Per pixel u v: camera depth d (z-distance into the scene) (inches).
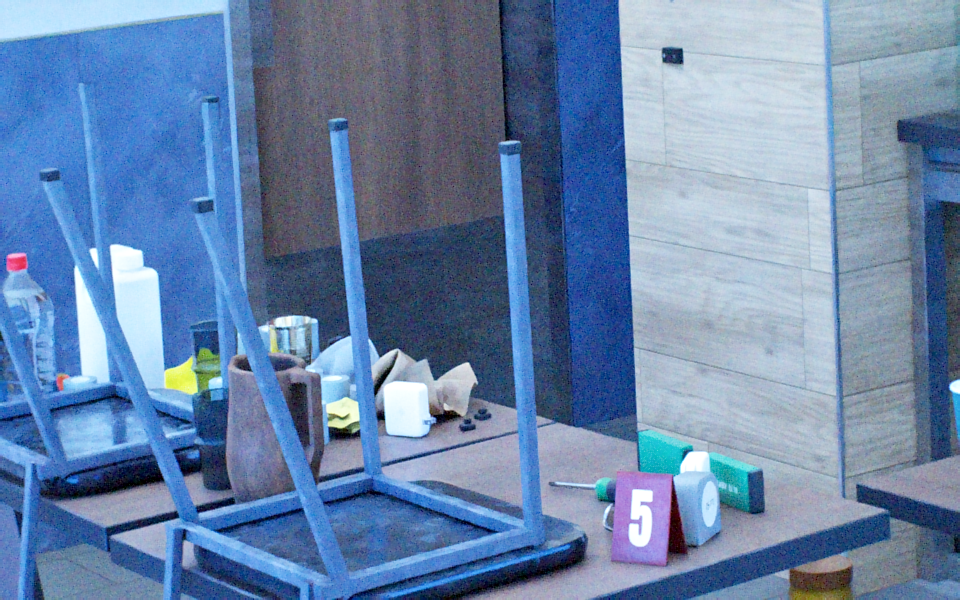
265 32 299.09
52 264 281.76
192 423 173.28
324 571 141.43
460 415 175.98
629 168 270.95
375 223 308.51
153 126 286.36
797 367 253.02
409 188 310.44
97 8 282.40
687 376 267.07
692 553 143.83
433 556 139.28
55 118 280.52
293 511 152.94
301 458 134.56
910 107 250.01
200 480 165.62
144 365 184.56
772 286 254.65
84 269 145.50
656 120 266.39
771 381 256.41
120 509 160.66
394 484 153.39
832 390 249.27
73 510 161.18
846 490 250.02
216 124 165.79
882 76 247.96
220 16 289.30
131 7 284.38
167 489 164.18
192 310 290.61
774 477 257.71
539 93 310.96
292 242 303.18
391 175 309.06
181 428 172.23
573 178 314.61
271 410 133.60
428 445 169.73
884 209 249.45
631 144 270.21
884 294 250.34
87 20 281.93
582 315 316.94
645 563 142.62
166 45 286.32
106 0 282.84
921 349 251.44
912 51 249.55
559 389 316.01
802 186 249.41
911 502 158.33
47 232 281.16
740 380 260.26
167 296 288.93
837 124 245.72
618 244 318.72
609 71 315.92
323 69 303.31
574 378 317.12
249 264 293.50
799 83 248.08
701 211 262.19
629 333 320.65
